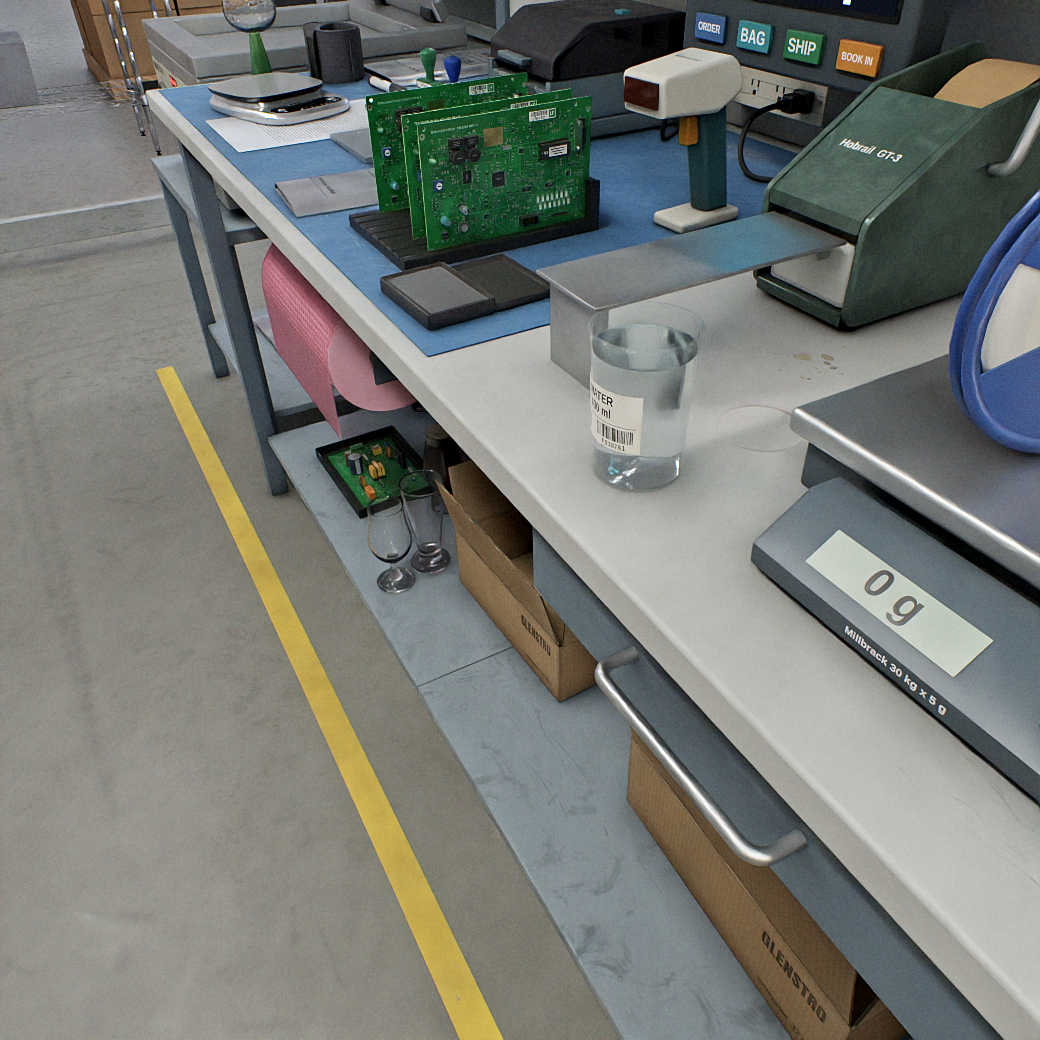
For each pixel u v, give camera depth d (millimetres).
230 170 1219
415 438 2019
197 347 2794
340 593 1856
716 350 762
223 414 2460
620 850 1184
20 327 2936
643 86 872
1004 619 428
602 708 1376
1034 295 430
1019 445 487
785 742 432
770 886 889
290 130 1369
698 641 487
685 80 862
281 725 1582
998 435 479
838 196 744
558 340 732
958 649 431
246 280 3218
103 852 1395
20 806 1467
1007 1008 346
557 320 722
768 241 738
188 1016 1198
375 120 962
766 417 672
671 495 596
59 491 2182
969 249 793
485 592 1514
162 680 1676
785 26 930
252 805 1452
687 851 1101
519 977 1223
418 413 2108
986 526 452
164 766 1520
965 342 437
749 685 461
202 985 1229
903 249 749
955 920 361
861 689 457
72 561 1965
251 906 1316
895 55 829
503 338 792
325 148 1290
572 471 622
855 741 431
